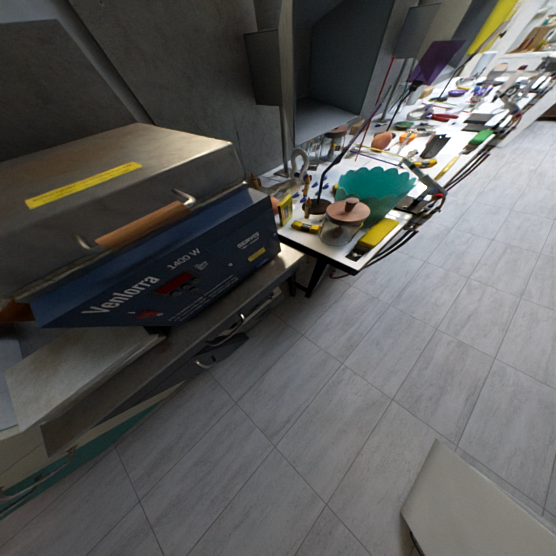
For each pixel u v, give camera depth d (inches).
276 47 13.09
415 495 24.17
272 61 13.98
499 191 61.16
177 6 11.19
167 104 14.08
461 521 19.43
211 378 35.77
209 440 30.25
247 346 38.77
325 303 42.95
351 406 31.10
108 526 25.76
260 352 37.79
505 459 25.90
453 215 56.44
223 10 12.61
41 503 27.76
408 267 46.69
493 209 56.31
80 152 8.41
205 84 14.80
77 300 6.22
